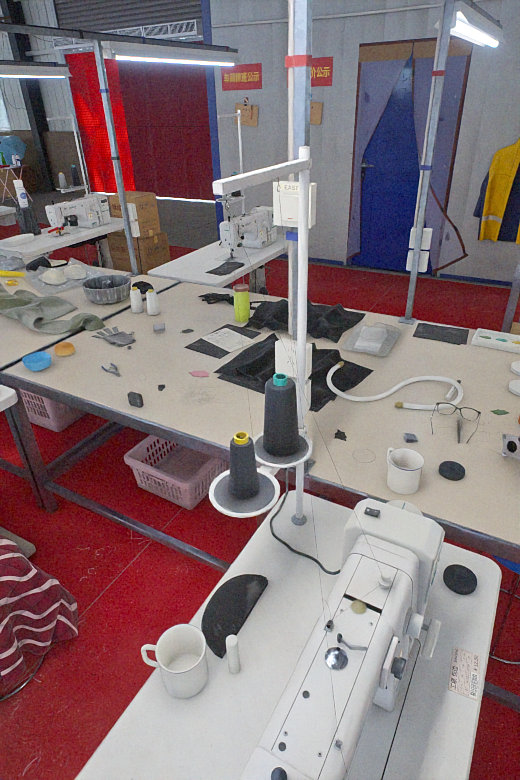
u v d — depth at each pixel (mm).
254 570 1117
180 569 2042
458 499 1277
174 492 2325
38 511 2360
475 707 855
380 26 4390
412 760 790
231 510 868
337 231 5459
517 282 2882
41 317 2369
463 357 1954
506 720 1515
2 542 1571
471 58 4175
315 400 1690
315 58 4767
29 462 2236
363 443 1494
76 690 1634
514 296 2925
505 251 4720
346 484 1339
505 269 4793
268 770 584
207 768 790
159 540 1961
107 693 1622
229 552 2110
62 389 1836
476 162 4503
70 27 9123
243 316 2309
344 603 773
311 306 2404
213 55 3168
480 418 1588
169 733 835
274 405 938
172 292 2725
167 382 1856
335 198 5301
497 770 1405
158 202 9469
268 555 1153
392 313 4337
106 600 1926
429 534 880
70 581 2008
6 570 1486
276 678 908
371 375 1853
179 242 6750
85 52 9195
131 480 2532
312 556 1146
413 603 867
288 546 1166
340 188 5225
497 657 1684
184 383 1845
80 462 2672
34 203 9815
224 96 5393
